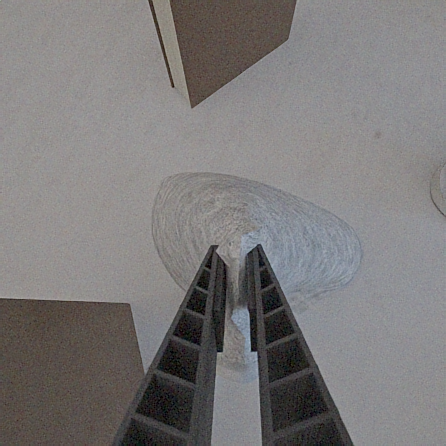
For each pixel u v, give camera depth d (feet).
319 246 0.673
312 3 1.356
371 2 1.359
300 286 0.749
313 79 1.256
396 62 1.280
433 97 1.238
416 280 1.055
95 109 1.215
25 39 1.298
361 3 1.357
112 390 0.721
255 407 0.955
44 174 1.145
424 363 0.989
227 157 1.166
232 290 0.367
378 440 0.934
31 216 1.104
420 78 1.260
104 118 1.205
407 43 1.304
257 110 1.218
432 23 1.332
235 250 0.349
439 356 0.995
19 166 1.152
